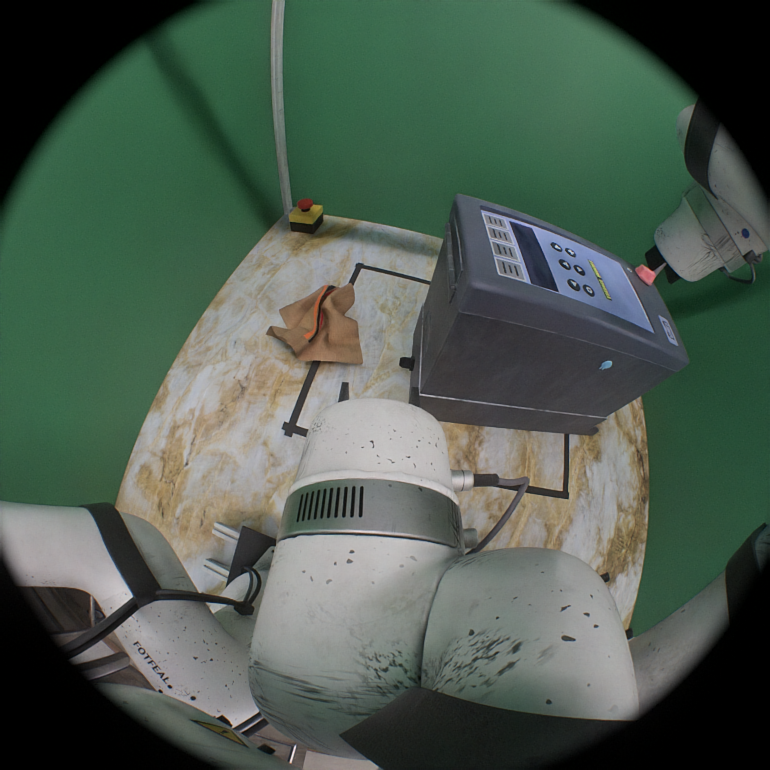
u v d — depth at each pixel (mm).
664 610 215
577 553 373
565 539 386
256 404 451
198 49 137
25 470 127
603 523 399
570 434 480
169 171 279
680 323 420
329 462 113
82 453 252
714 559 164
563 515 407
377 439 120
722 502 205
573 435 480
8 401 105
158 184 272
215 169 379
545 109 322
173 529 334
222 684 71
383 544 75
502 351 281
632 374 278
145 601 78
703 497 261
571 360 276
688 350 390
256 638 59
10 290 86
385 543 75
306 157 558
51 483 177
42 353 163
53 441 191
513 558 57
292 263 611
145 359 385
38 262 121
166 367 448
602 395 336
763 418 147
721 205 59
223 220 476
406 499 88
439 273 352
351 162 559
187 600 103
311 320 484
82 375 246
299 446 428
